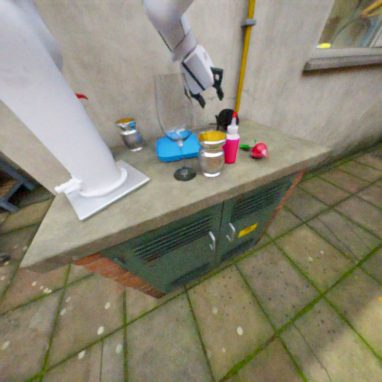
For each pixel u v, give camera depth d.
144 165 0.437
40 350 0.709
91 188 0.315
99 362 0.669
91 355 0.687
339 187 1.495
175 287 0.798
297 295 0.822
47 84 0.194
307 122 1.030
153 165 0.434
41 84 0.190
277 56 0.619
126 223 0.272
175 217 0.316
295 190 1.492
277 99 0.773
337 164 1.820
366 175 1.620
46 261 0.235
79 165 0.271
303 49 0.651
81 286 0.915
